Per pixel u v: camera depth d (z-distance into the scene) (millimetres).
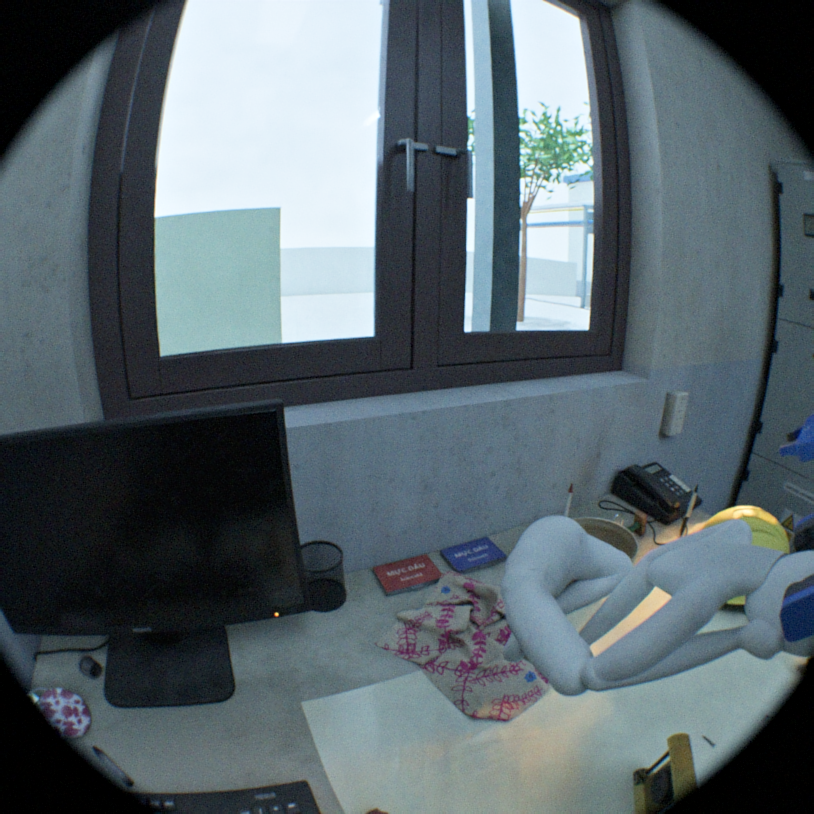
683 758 250
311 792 320
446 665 541
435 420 738
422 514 790
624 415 964
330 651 567
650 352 960
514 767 366
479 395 809
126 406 603
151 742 342
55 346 444
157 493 415
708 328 1055
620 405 945
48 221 384
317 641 585
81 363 494
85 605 392
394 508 759
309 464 666
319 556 703
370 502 734
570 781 330
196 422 420
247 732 403
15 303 393
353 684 508
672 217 857
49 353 442
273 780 337
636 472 954
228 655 520
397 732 429
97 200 479
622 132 838
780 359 1261
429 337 797
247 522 468
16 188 336
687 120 799
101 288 530
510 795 325
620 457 1009
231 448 442
